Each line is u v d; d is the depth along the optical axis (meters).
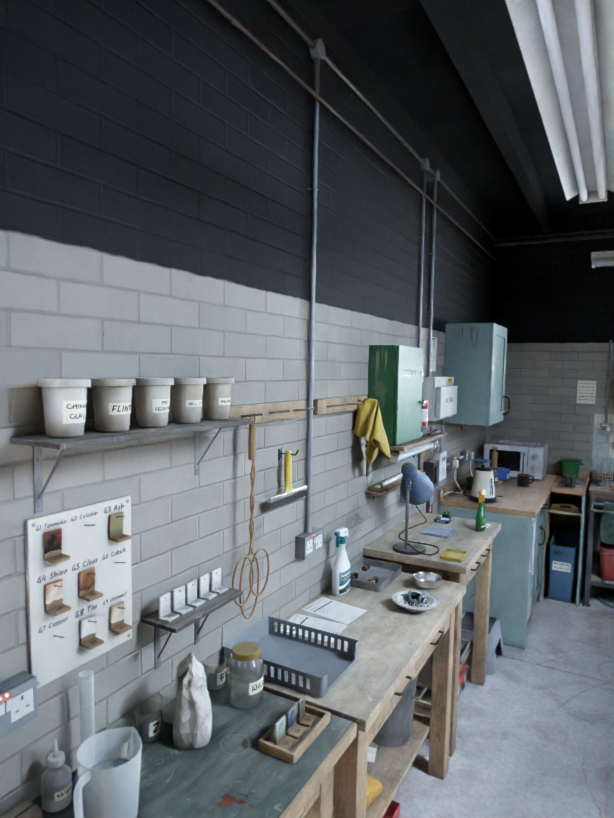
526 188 3.611
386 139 2.682
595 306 4.597
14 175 1.072
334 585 2.280
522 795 2.339
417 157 3.023
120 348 1.326
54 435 1.083
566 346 4.720
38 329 1.136
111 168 1.273
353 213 2.404
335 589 2.278
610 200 4.303
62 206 1.168
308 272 2.091
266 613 1.959
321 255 2.172
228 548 1.744
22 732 1.149
